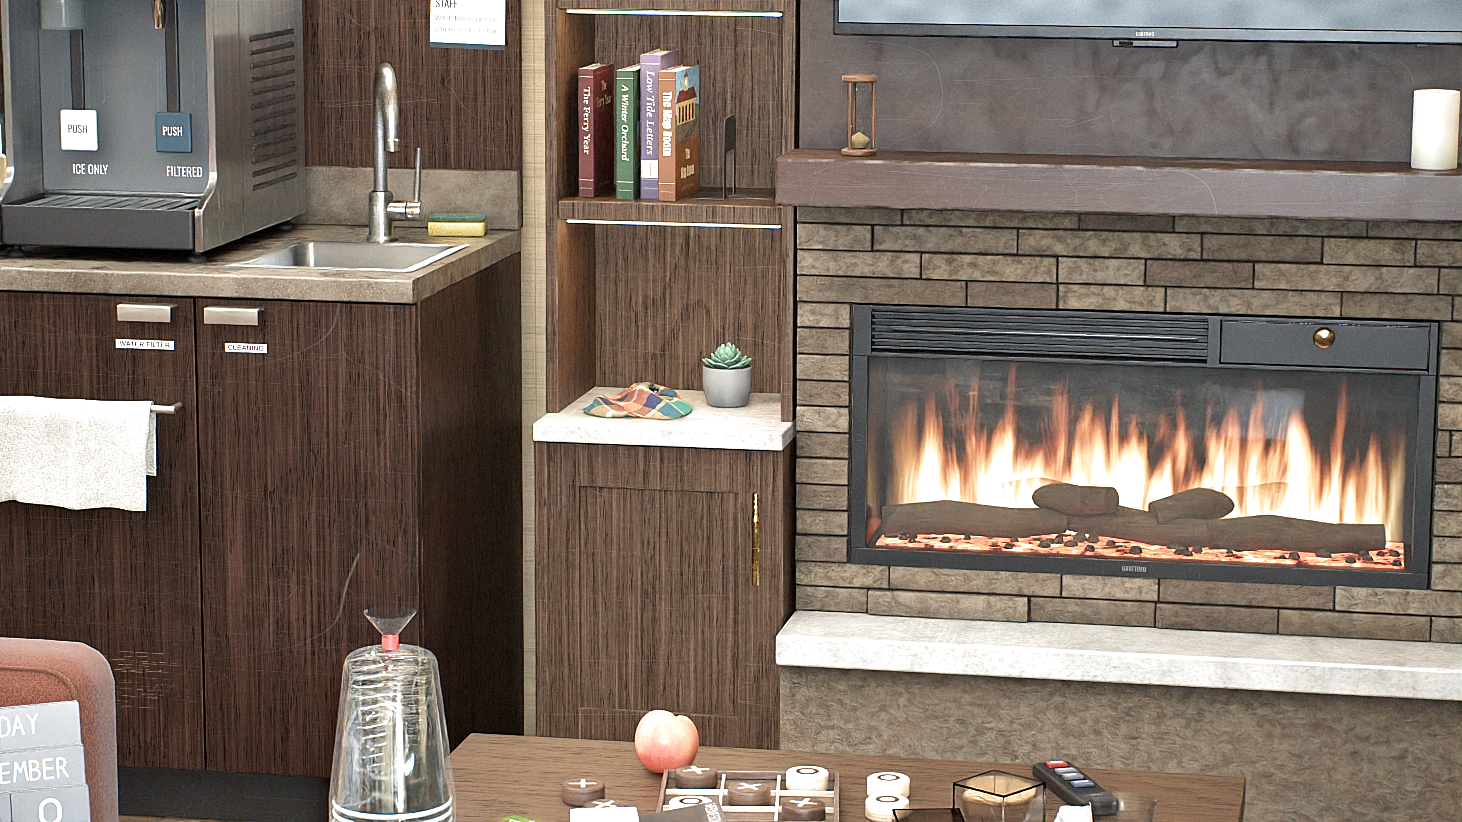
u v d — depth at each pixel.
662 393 5.600
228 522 5.261
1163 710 5.278
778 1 5.346
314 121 5.791
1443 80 5.169
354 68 5.761
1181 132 5.257
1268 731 5.252
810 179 5.218
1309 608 5.338
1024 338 5.350
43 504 5.315
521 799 4.094
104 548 5.308
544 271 5.782
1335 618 5.326
